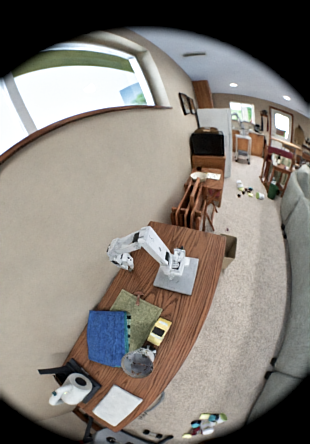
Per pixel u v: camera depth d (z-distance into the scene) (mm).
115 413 130
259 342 522
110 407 155
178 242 577
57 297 333
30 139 144
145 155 559
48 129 168
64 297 359
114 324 398
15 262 206
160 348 323
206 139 992
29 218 227
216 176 1054
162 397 468
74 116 202
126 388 230
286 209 875
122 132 389
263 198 1401
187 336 326
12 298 192
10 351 130
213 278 424
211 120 1254
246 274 987
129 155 468
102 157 364
